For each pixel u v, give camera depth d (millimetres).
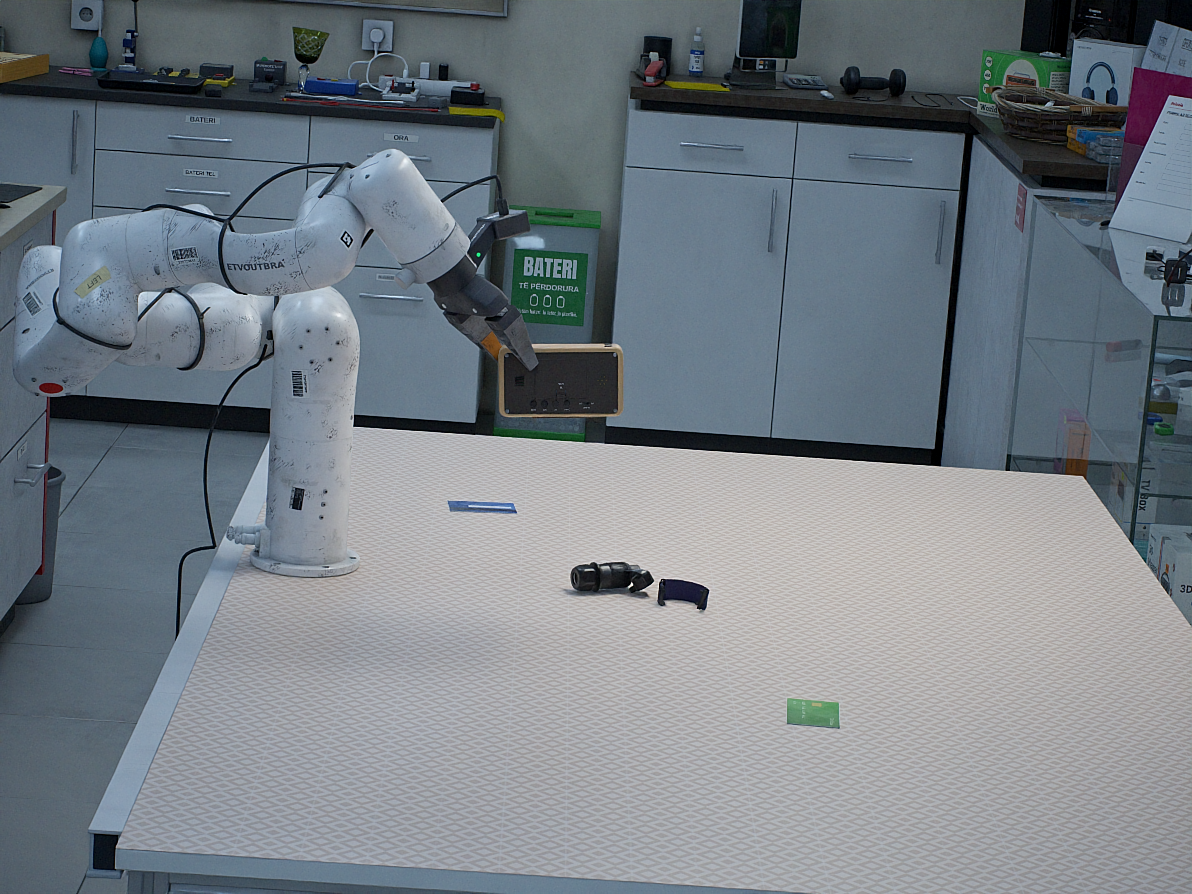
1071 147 7190
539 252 8152
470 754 2858
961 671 3249
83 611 6350
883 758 2936
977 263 7705
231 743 2839
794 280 8060
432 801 2721
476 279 3211
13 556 5935
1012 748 2996
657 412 8139
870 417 8140
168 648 6134
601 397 3269
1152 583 3681
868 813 2774
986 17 8324
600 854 2618
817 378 8118
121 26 8338
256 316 3404
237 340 3380
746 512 3892
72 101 7883
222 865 2553
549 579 3499
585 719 2989
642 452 4195
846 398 8129
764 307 8076
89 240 3216
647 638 3287
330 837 2611
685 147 7984
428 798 2728
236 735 2864
